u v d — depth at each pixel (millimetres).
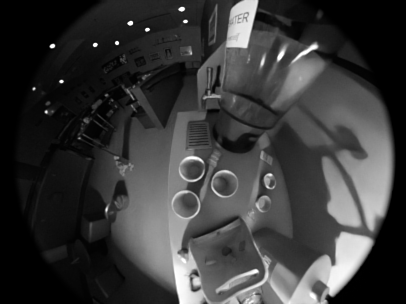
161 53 2934
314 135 132
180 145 334
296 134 199
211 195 255
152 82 906
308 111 134
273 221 200
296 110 176
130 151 1351
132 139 1481
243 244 135
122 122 1807
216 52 154
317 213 103
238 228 191
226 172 218
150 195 1030
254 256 84
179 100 2277
